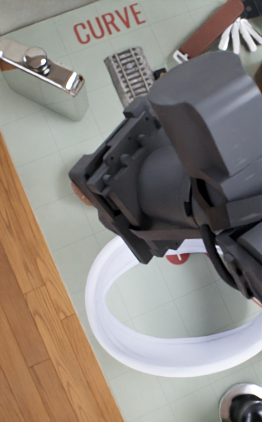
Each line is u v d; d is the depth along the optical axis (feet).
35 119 2.215
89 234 2.213
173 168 1.374
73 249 2.199
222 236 1.177
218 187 1.141
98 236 2.218
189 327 2.245
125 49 2.295
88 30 2.277
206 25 2.300
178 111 1.105
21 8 2.116
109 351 1.892
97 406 4.840
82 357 4.855
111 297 2.207
